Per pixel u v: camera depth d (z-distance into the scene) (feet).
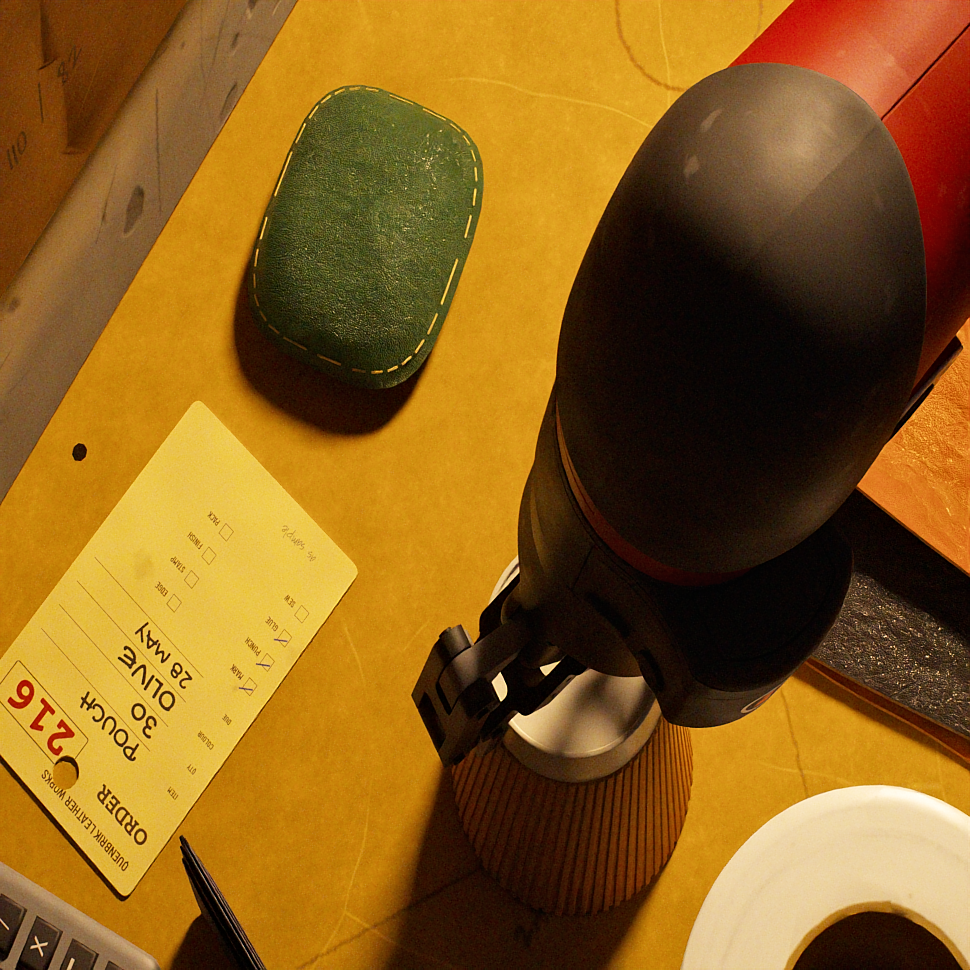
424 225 3.566
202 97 3.823
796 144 2.104
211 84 3.834
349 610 3.488
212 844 3.389
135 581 3.509
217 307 3.645
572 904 3.305
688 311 2.090
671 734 3.158
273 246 3.571
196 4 3.671
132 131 3.646
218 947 3.343
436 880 3.360
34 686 3.465
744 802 3.378
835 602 2.461
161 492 3.550
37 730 3.445
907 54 2.166
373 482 3.548
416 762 3.414
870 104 2.145
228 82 3.889
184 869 3.379
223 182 3.710
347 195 3.576
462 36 3.772
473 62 3.757
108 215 3.687
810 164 2.097
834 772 3.386
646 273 2.121
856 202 2.099
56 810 3.408
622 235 2.161
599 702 3.052
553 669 2.877
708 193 2.091
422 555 3.509
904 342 2.129
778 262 2.069
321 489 3.547
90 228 3.649
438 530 3.520
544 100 3.732
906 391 2.163
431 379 3.595
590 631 2.657
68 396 3.609
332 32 3.784
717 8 3.770
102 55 3.417
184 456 3.567
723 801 3.379
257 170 3.714
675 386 2.124
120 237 3.756
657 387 2.140
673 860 3.356
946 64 2.167
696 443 2.144
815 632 2.451
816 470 2.143
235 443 3.570
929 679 3.396
